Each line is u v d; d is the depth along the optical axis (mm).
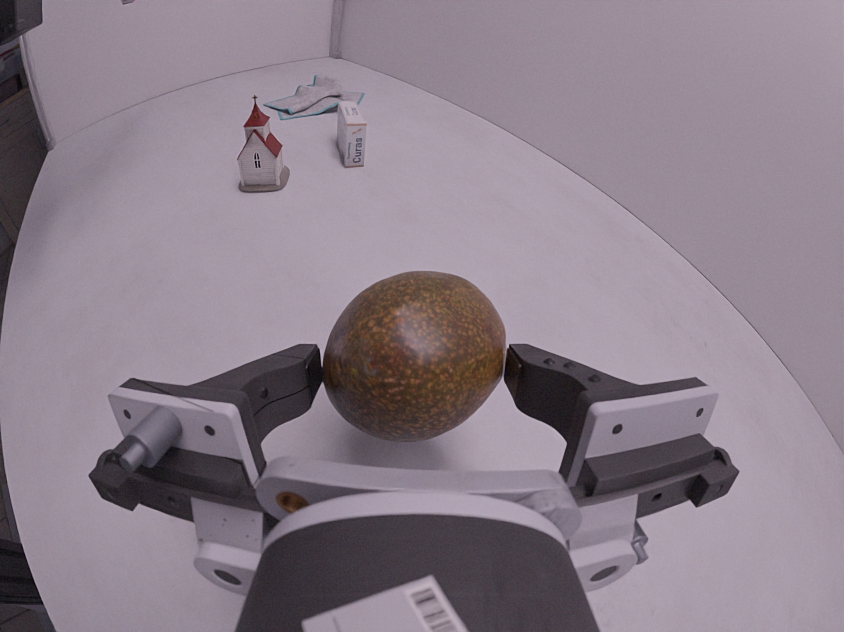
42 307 191
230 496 60
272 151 304
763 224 299
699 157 337
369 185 369
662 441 70
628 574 159
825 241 224
